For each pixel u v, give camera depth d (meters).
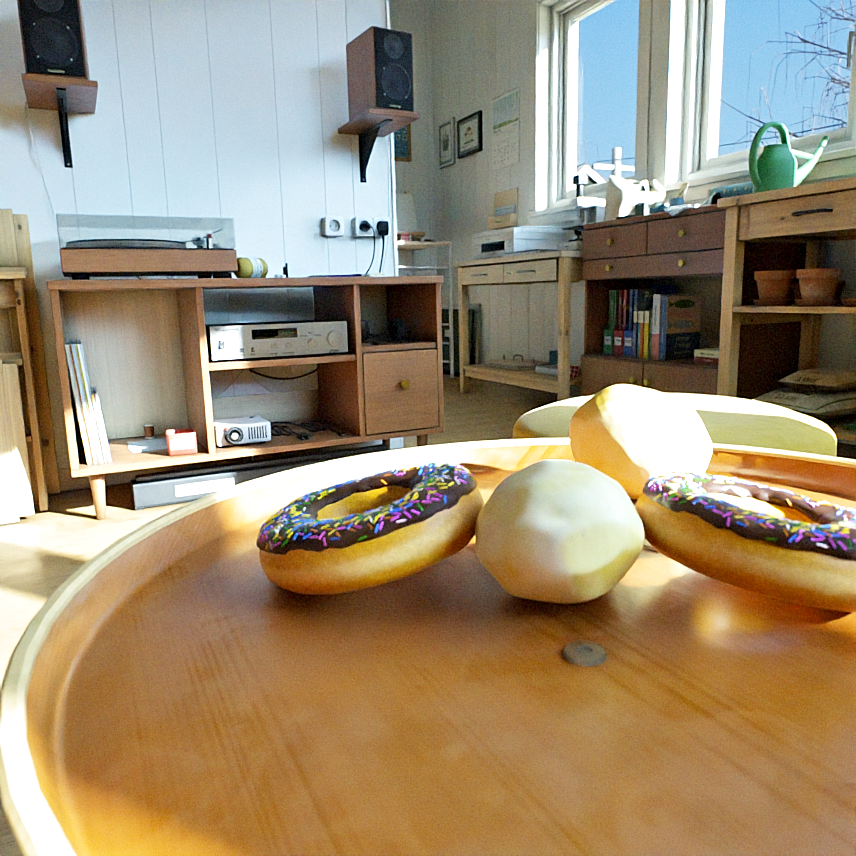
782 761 0.191
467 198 4.726
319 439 2.076
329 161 2.363
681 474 0.314
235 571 0.333
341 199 2.400
